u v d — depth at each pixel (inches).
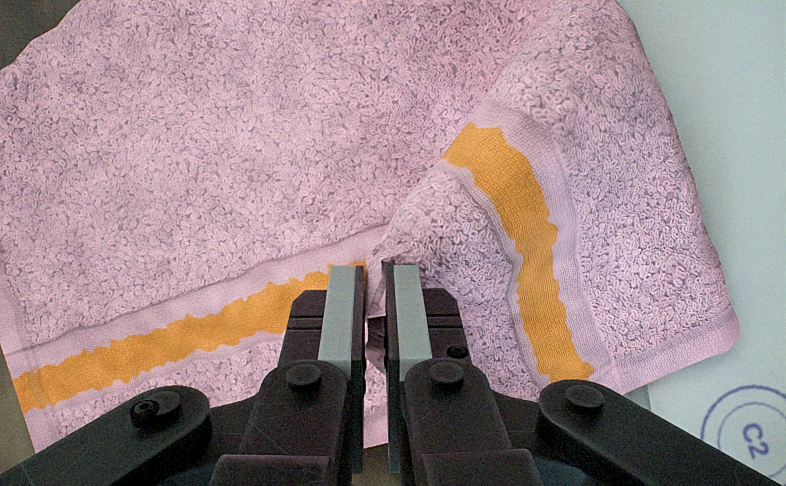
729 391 7.35
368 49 7.35
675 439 3.30
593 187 6.19
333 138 7.60
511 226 5.73
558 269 6.57
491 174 5.61
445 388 3.64
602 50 6.09
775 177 7.41
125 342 8.38
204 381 8.30
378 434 7.67
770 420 7.33
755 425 7.33
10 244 8.42
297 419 3.42
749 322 7.37
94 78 8.06
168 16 7.96
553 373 6.94
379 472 8.38
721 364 7.36
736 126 7.45
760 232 7.40
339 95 7.51
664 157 6.50
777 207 7.40
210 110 8.04
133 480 3.09
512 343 6.69
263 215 7.91
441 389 3.65
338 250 7.71
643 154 6.38
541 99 5.83
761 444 7.32
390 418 4.17
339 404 3.53
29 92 8.07
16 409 8.59
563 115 5.84
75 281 8.37
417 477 3.16
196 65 8.03
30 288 8.42
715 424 7.35
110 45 8.01
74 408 8.39
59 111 8.11
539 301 6.66
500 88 6.11
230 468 2.81
